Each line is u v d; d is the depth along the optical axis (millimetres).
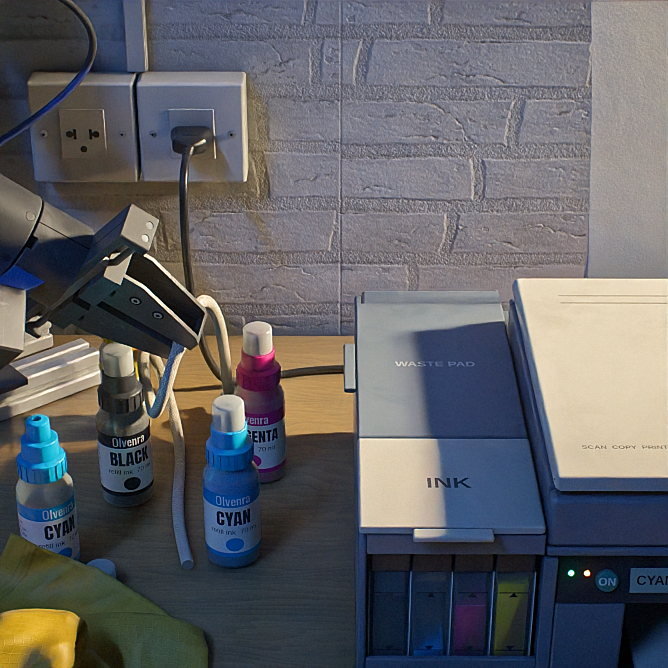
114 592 981
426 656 895
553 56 1198
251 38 1192
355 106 1219
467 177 1248
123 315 982
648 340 962
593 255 1081
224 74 1196
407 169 1245
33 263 929
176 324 971
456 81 1209
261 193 1255
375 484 880
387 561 867
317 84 1210
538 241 1275
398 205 1260
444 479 885
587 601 872
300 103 1218
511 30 1188
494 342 1031
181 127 1191
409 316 1063
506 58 1199
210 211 1263
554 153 1238
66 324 986
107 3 1179
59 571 990
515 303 1020
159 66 1203
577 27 1187
